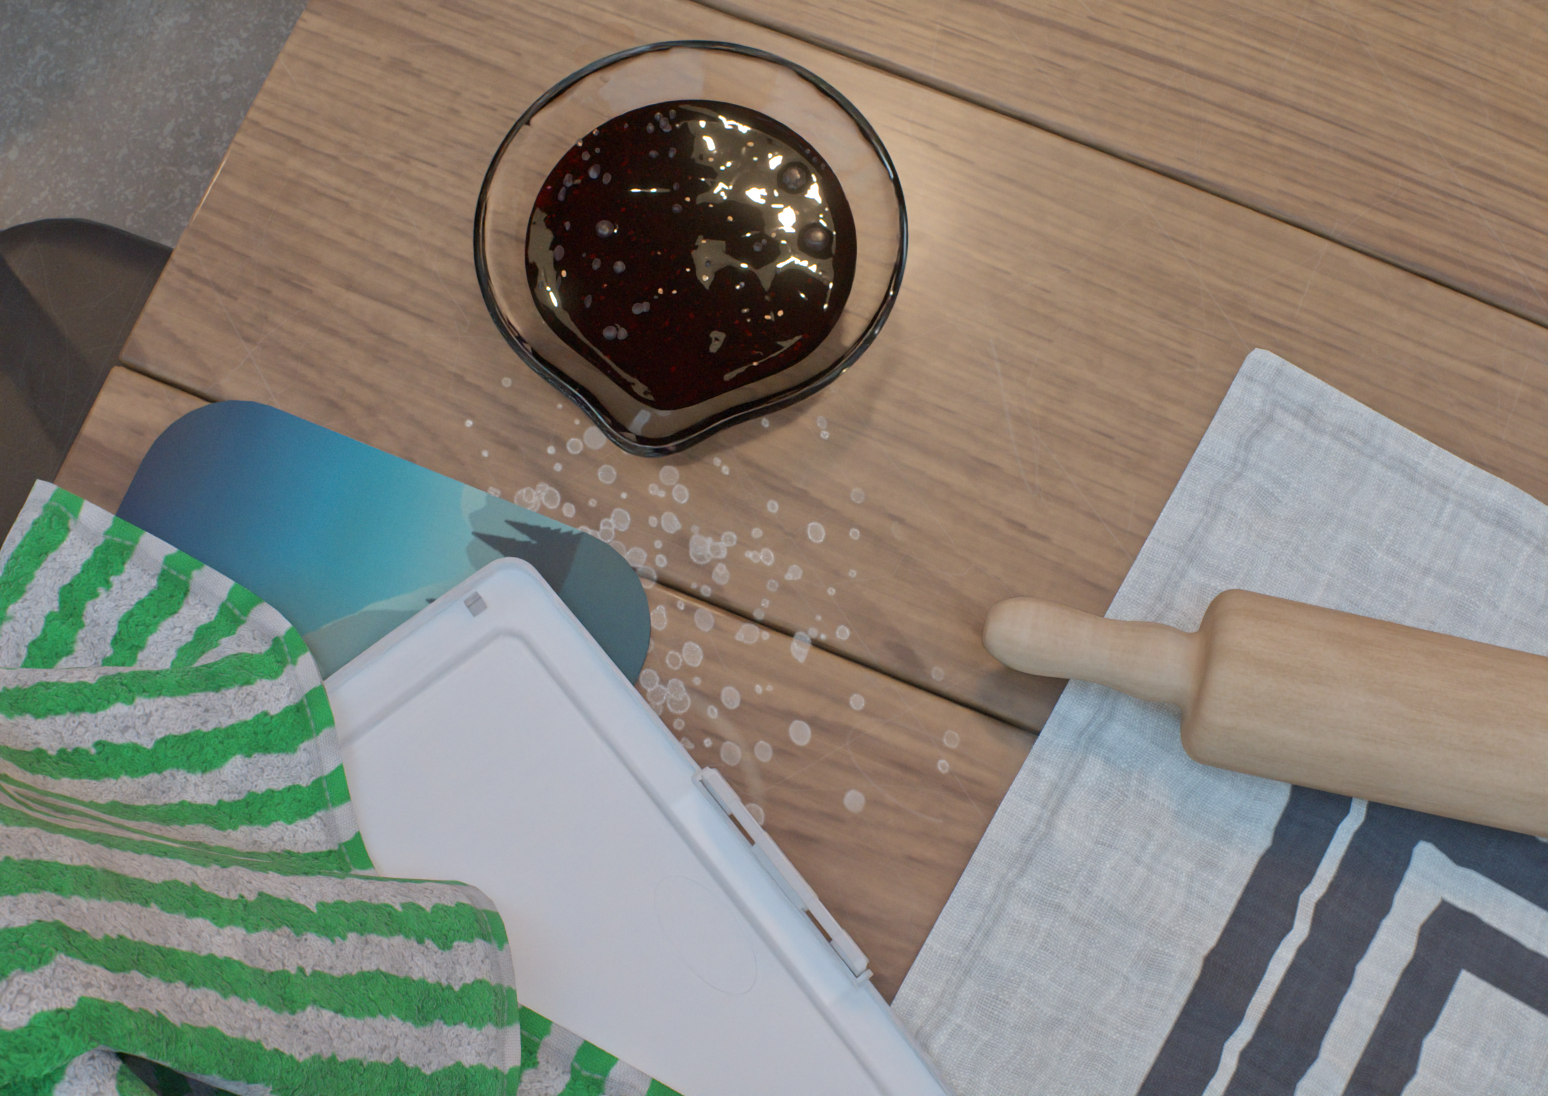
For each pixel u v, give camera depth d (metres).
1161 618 0.540
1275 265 0.567
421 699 0.532
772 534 0.547
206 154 1.402
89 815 0.462
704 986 0.514
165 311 0.565
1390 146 0.576
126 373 0.560
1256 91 0.580
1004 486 0.551
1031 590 0.543
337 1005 0.435
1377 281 0.565
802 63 0.583
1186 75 0.582
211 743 0.512
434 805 0.526
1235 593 0.507
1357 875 0.521
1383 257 0.569
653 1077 0.508
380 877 0.482
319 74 0.583
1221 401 0.556
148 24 1.429
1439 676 0.493
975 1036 0.513
